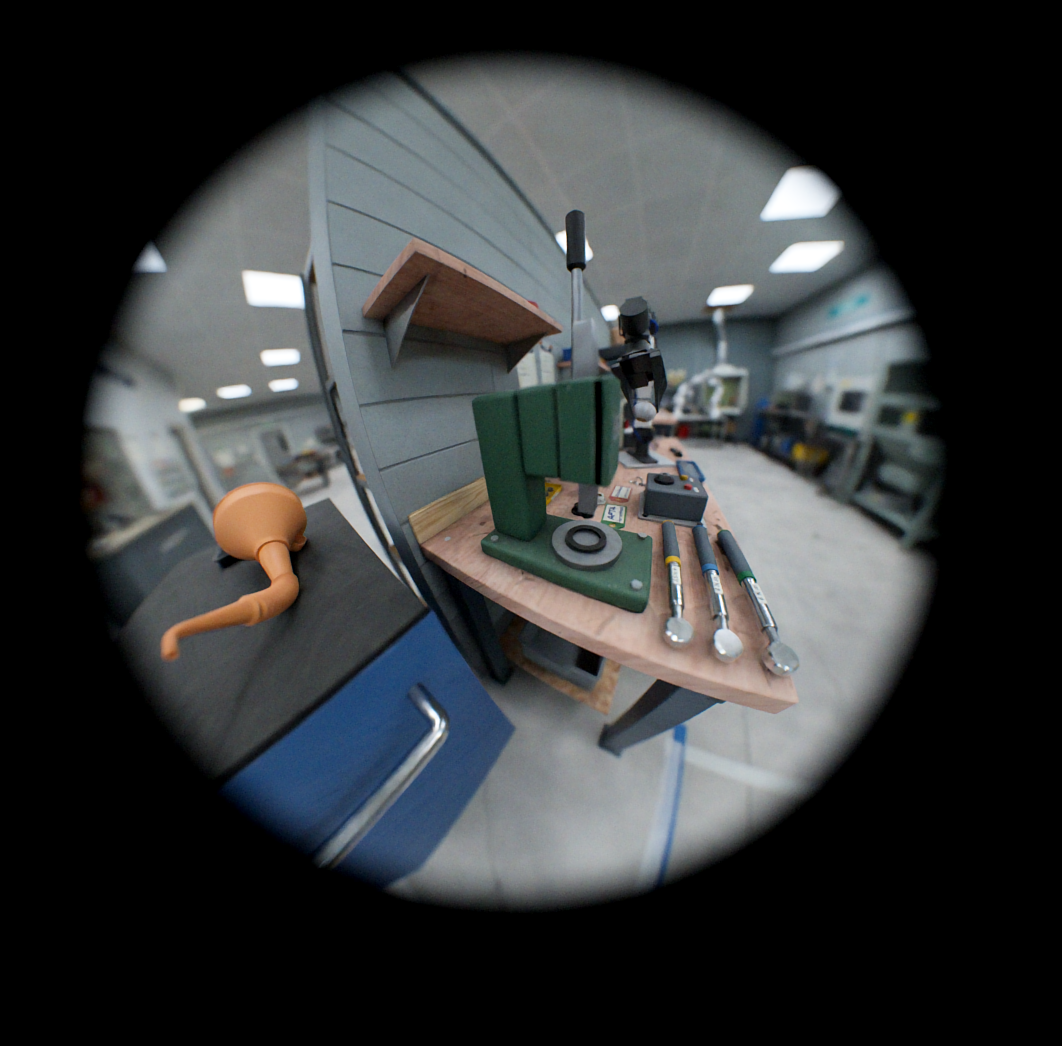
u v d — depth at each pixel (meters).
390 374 0.343
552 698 0.634
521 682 0.708
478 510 0.558
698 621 0.194
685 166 0.620
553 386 0.223
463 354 0.481
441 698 0.206
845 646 0.378
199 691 0.068
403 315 0.267
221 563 0.225
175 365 1.308
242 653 0.112
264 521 0.217
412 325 0.356
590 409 0.205
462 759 0.255
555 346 0.927
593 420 0.208
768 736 0.300
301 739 0.078
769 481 1.898
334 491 3.667
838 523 0.981
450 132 0.249
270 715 0.075
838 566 0.699
